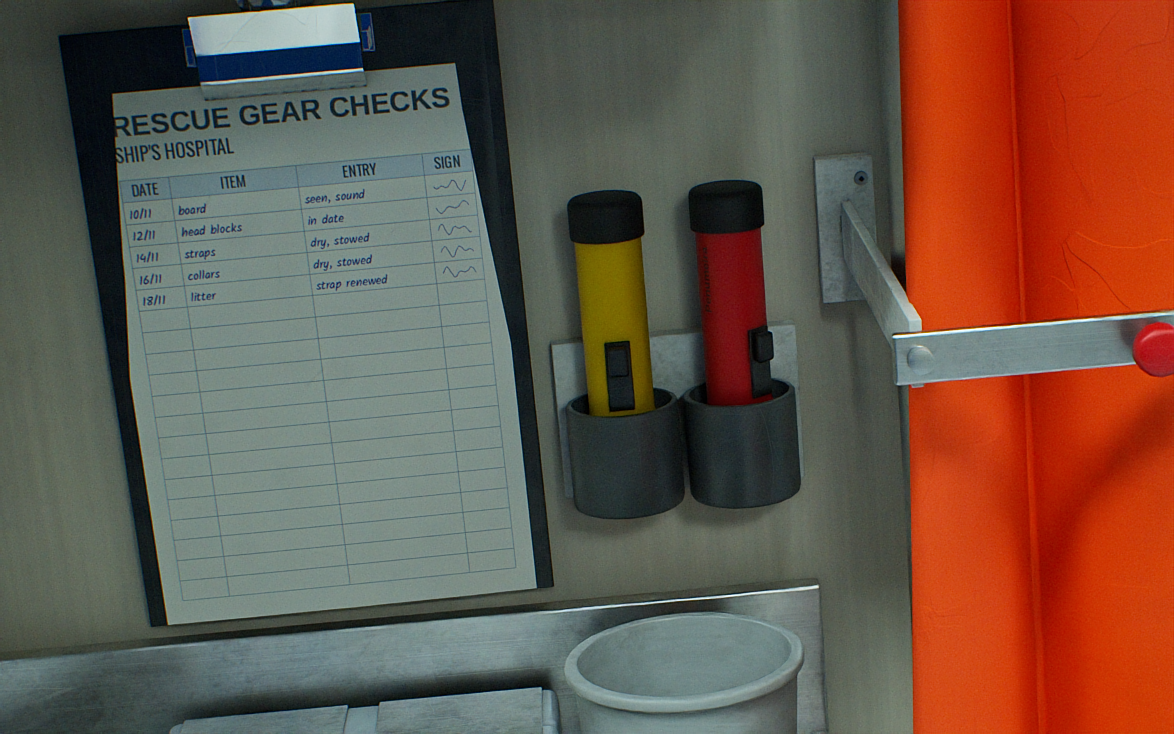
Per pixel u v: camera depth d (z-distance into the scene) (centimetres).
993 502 124.4
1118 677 128.0
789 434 141.3
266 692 147.6
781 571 150.2
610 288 138.1
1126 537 125.2
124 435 143.2
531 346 144.9
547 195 142.4
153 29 136.6
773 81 141.4
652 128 141.7
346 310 141.9
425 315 142.3
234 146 138.7
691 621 139.2
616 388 139.7
